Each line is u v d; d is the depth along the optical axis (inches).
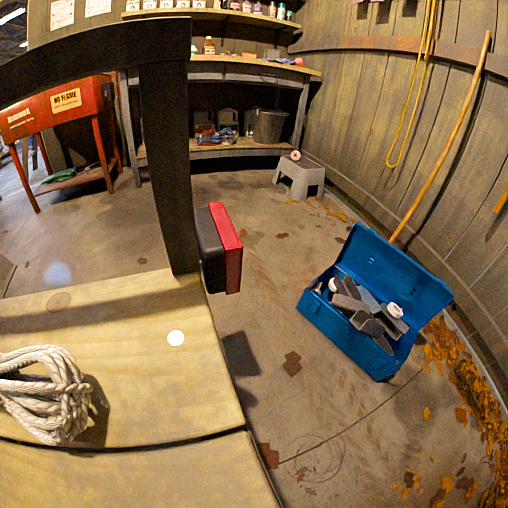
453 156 24.17
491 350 19.03
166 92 4.62
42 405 2.73
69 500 1.97
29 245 34.27
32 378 4.30
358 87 38.48
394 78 28.82
